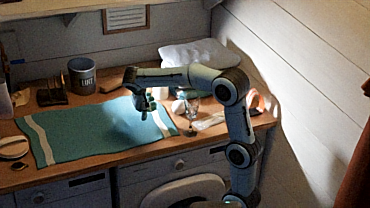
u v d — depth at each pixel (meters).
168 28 2.704
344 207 2.000
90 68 2.480
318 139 2.264
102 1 2.152
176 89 2.498
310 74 2.191
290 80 2.324
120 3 2.171
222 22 2.702
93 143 2.211
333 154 2.206
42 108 2.355
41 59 2.473
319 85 2.159
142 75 1.985
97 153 2.162
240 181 2.048
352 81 1.982
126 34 2.609
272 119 2.498
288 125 2.438
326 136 2.210
